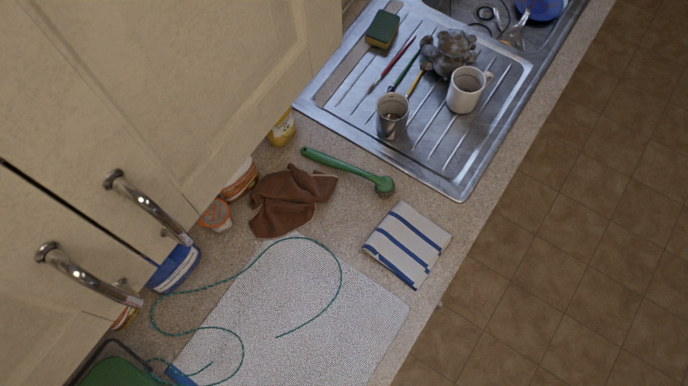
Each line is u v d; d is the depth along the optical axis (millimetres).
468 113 1249
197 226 1146
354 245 1119
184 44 399
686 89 2311
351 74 1304
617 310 1931
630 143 2210
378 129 1203
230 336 1047
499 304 1951
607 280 1977
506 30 1541
